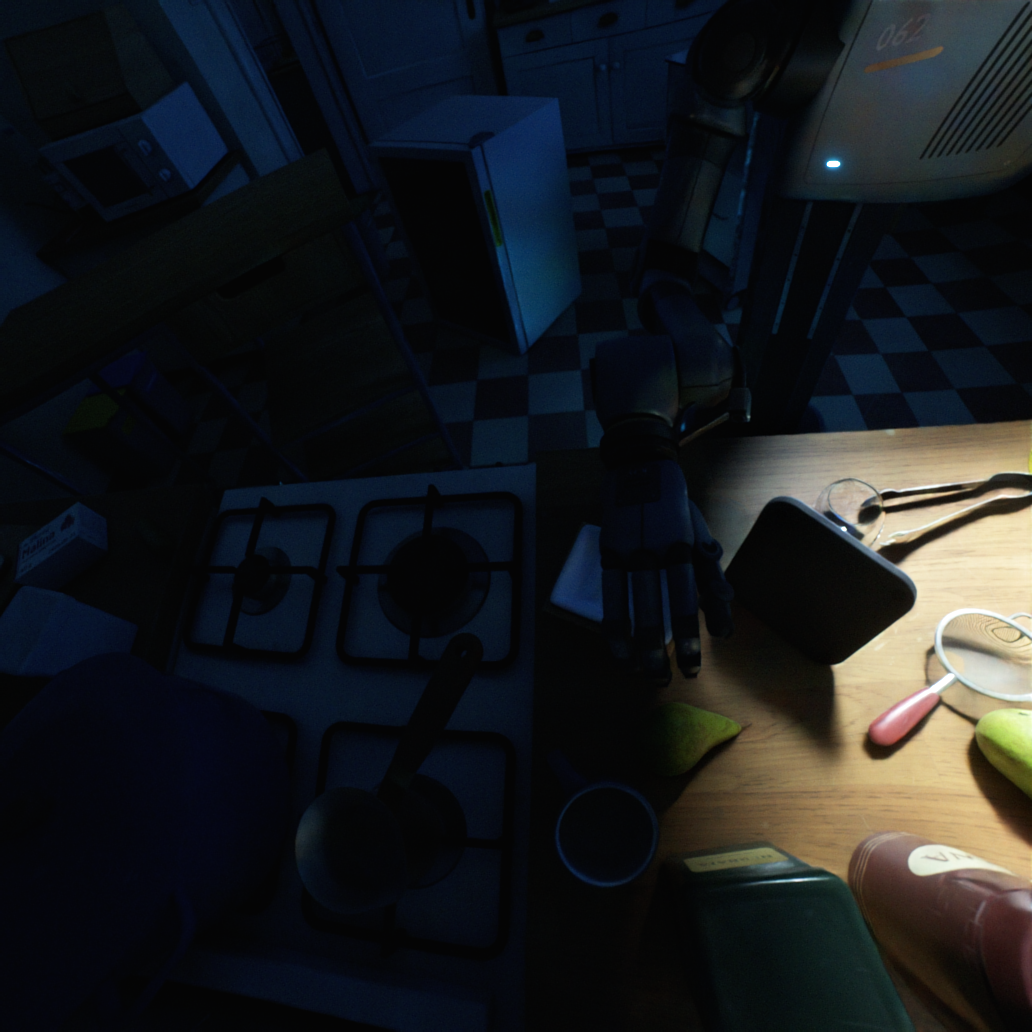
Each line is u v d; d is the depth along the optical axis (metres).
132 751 0.326
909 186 0.503
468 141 1.250
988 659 0.359
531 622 0.531
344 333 1.487
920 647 0.376
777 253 0.809
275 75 2.573
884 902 0.272
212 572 0.613
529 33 2.155
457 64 2.397
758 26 0.435
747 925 0.229
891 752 0.343
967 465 0.449
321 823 0.350
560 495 0.546
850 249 0.746
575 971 0.317
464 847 0.422
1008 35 0.404
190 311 0.916
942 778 0.327
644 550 0.320
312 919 0.396
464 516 0.617
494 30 2.469
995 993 0.210
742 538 0.474
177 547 0.634
